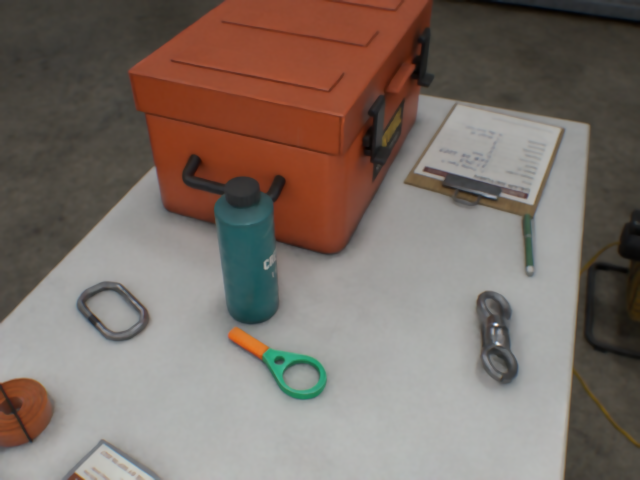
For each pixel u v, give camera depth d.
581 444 1.763
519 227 1.041
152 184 1.125
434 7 4.181
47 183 2.677
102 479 0.683
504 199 1.092
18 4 4.199
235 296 0.848
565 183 1.134
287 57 0.935
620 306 2.161
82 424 0.758
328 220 0.935
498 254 0.991
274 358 0.823
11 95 3.255
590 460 1.726
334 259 0.980
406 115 1.178
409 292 0.928
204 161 0.953
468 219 1.056
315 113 0.825
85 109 3.147
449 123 1.278
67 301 0.910
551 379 0.812
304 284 0.939
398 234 1.026
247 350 0.845
